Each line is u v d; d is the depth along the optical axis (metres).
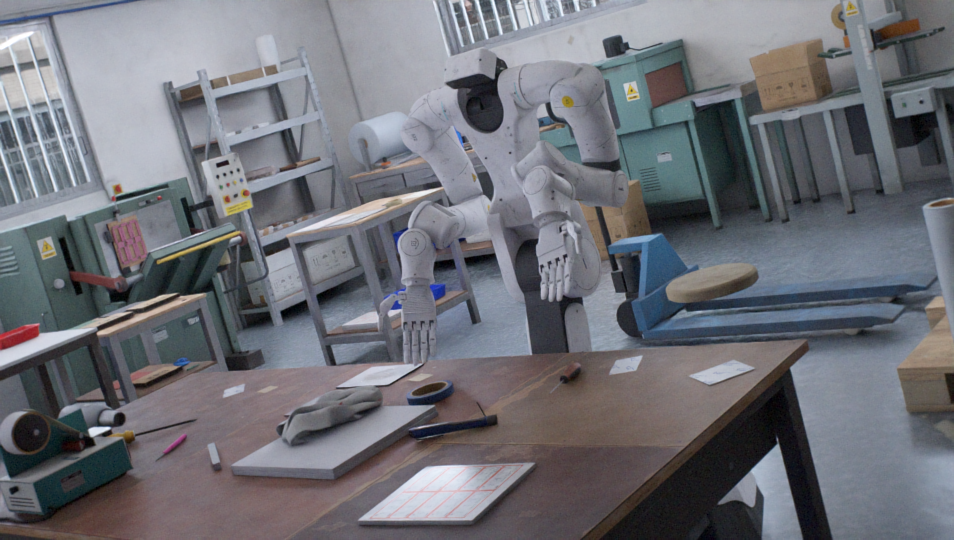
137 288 6.463
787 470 2.100
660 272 5.128
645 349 2.305
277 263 8.307
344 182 9.414
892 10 6.568
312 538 1.803
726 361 2.086
